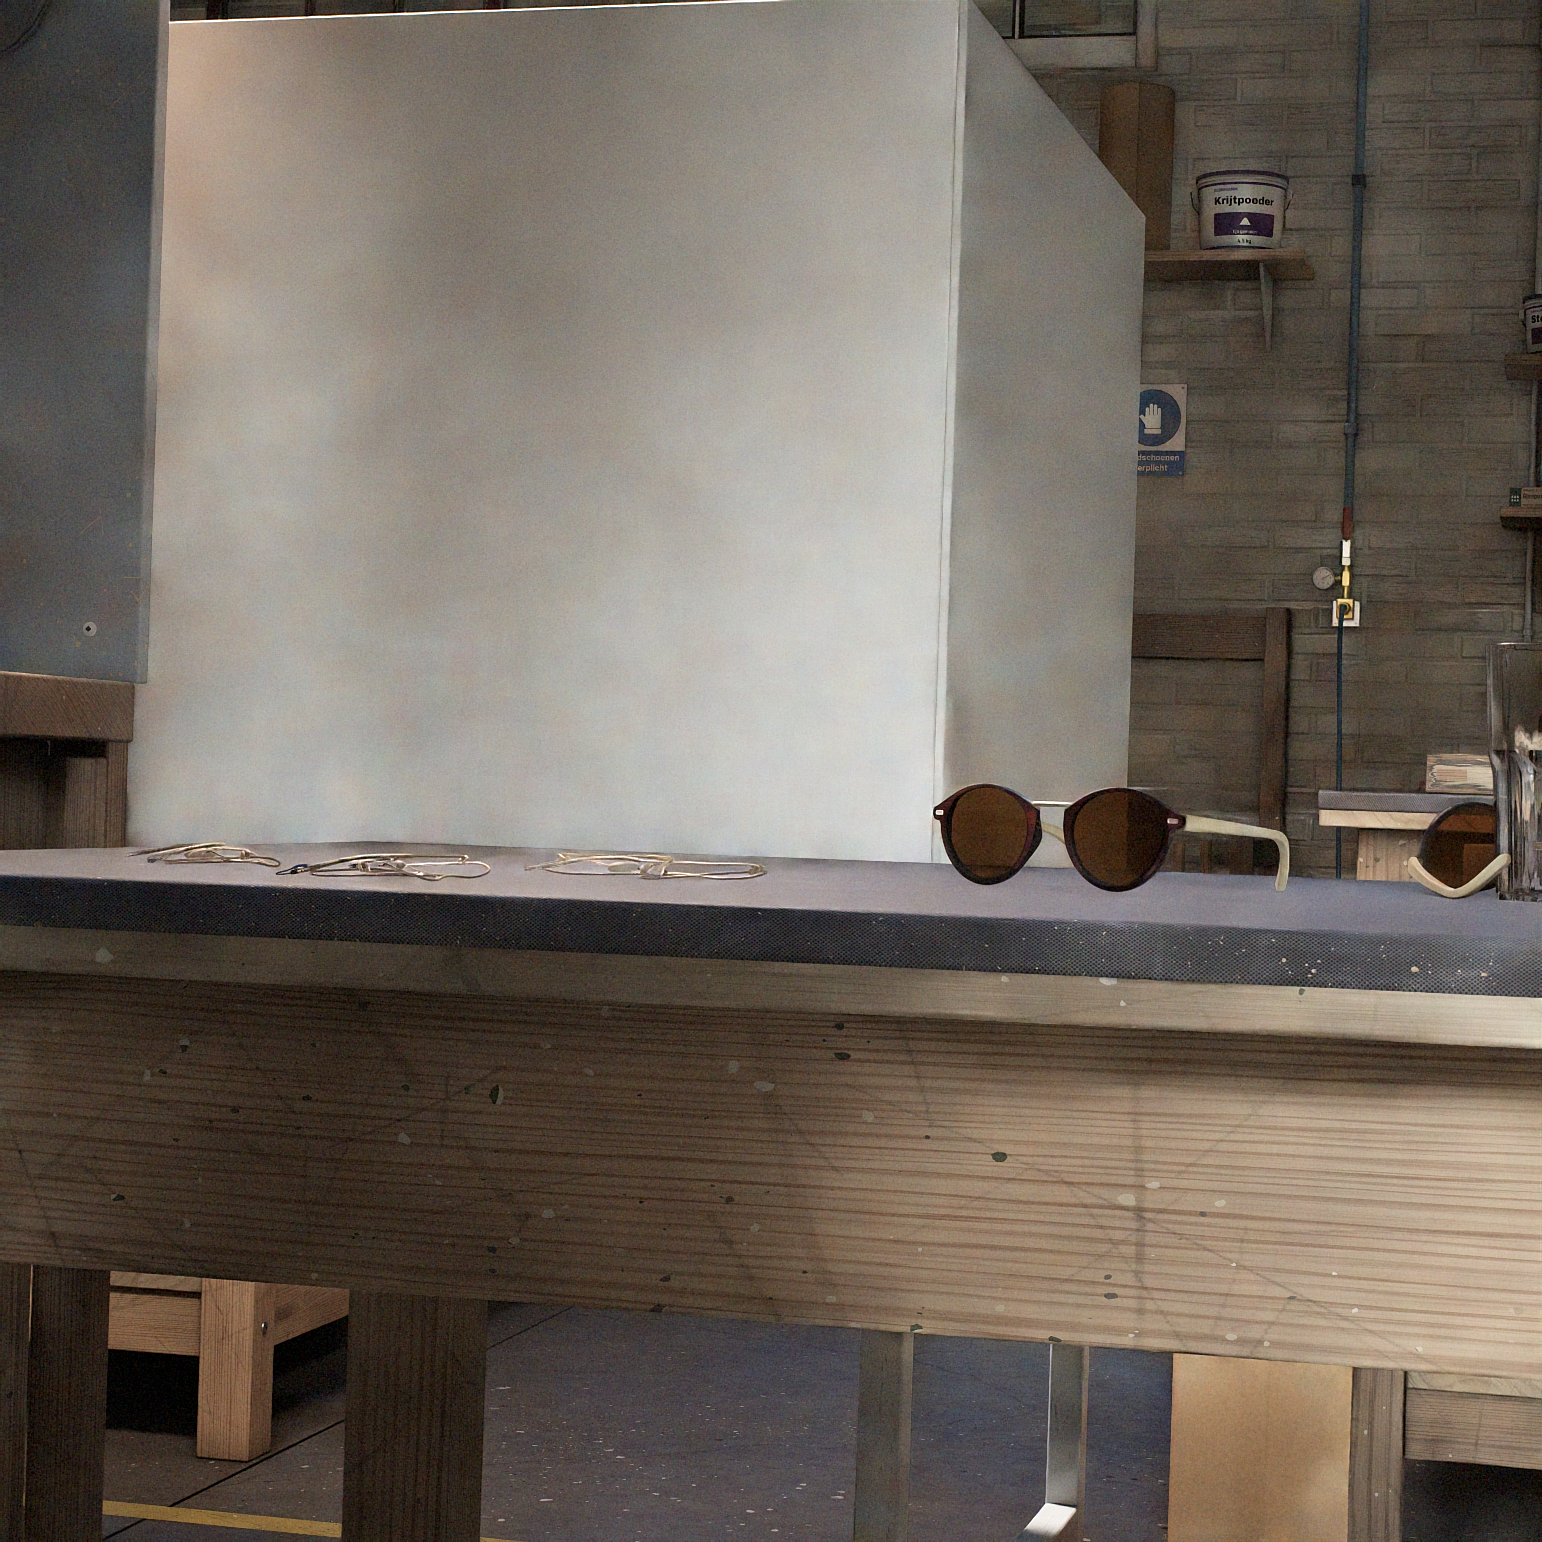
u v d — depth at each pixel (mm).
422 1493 1927
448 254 2120
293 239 2151
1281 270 7171
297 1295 3959
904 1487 2058
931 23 2033
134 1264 1314
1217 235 7120
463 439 2116
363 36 2139
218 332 2165
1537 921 1281
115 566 2058
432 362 2123
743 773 2060
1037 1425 4146
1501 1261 1173
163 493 2175
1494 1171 1174
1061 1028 1216
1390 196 7244
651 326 2081
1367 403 7252
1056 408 2387
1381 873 3436
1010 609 2235
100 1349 2094
